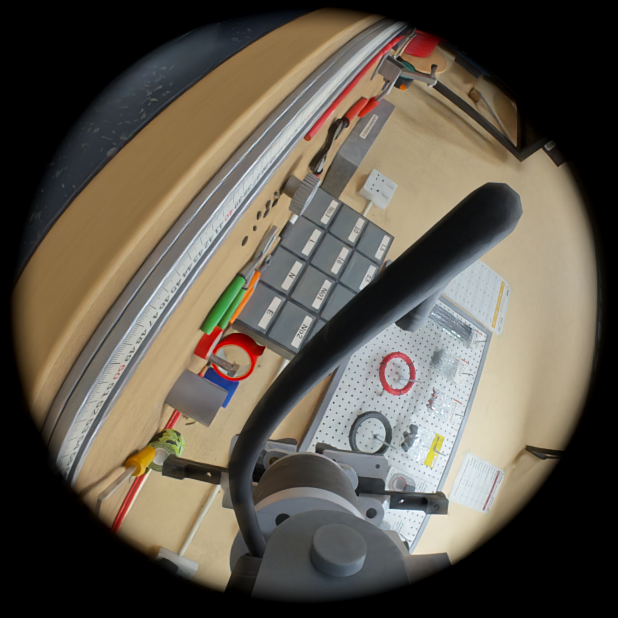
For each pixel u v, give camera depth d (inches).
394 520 29.82
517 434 42.07
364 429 34.07
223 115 4.67
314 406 34.20
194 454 29.45
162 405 13.61
